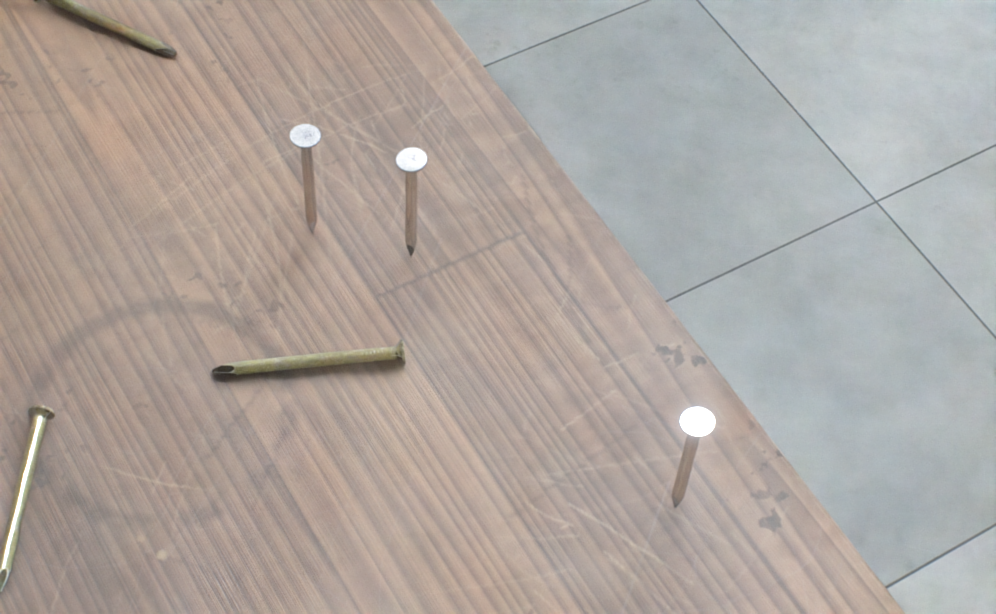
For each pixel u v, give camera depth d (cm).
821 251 162.1
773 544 42.7
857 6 180.9
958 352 156.1
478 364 45.4
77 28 51.8
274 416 44.3
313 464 43.5
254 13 52.4
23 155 48.9
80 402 44.3
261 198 48.3
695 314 157.3
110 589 41.3
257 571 41.7
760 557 42.5
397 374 45.1
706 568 42.3
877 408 152.3
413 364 45.3
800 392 153.0
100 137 49.4
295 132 44.3
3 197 48.0
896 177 167.7
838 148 169.5
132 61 51.1
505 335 46.0
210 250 47.2
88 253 47.0
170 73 50.9
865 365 154.9
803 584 42.1
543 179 49.1
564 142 168.5
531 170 49.3
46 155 48.9
